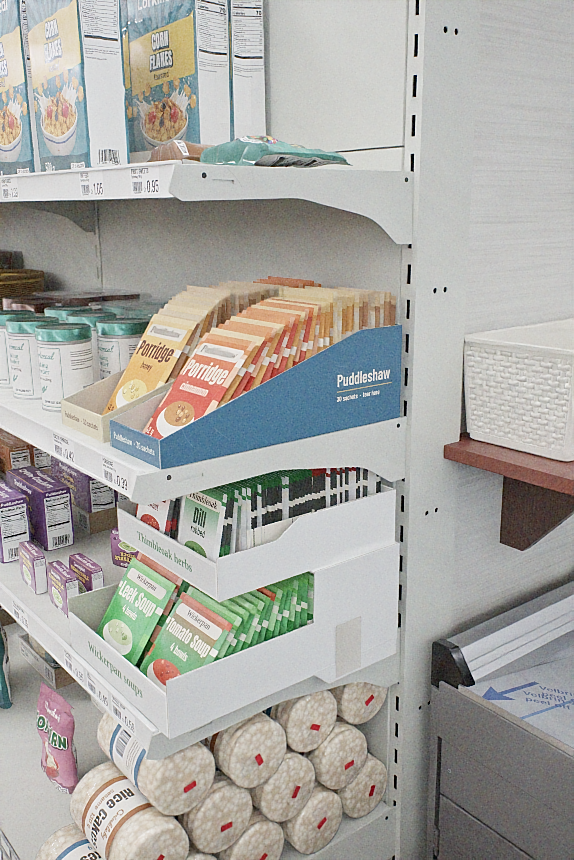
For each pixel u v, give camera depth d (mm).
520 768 1224
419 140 1142
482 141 1261
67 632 1333
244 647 1134
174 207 1657
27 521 1605
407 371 1256
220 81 1297
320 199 1067
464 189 1214
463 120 1184
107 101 1187
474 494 1424
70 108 1204
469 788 1318
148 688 1087
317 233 1333
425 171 1158
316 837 1315
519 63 1277
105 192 1080
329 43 1241
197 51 1263
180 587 1227
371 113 1198
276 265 1431
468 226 1235
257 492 1120
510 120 1290
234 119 1328
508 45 1254
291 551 1141
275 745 1216
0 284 1954
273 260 1435
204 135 1298
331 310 1128
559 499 1380
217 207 1540
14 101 1364
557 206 1407
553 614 1455
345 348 1146
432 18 1110
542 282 1424
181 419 1067
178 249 1672
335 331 1141
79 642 1256
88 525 1735
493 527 1478
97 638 1198
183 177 940
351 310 1144
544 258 1414
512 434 1260
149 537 1206
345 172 1083
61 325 1304
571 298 1485
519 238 1362
